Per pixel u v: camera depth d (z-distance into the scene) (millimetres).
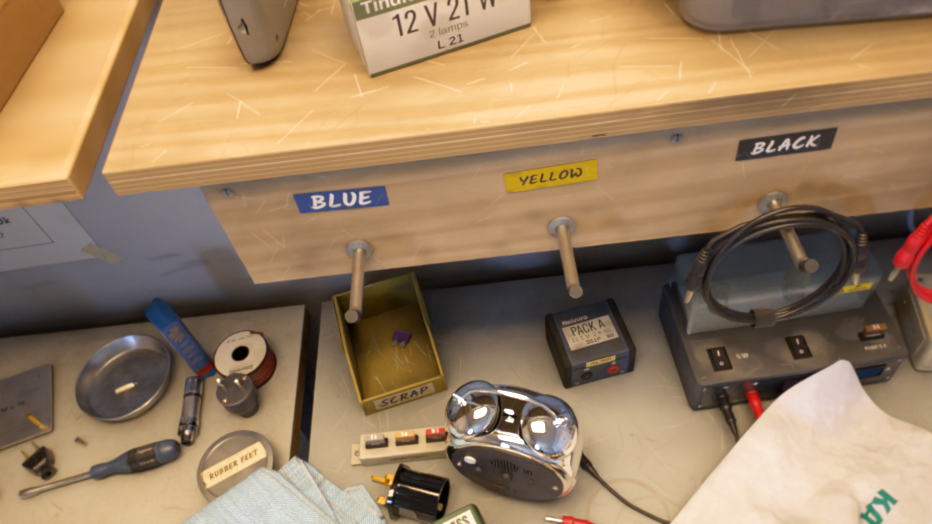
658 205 470
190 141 423
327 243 482
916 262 472
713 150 434
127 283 851
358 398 743
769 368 687
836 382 686
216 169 417
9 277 832
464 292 850
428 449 714
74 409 813
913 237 460
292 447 762
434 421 754
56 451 783
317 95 436
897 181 464
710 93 397
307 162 416
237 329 855
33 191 423
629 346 729
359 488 716
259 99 439
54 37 510
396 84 434
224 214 455
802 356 689
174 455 748
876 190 470
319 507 690
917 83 395
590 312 759
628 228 486
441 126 406
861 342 692
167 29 498
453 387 775
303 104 432
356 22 410
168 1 521
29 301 869
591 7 458
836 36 414
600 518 675
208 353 839
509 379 773
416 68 441
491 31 445
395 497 666
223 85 452
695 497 668
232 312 908
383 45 426
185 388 793
